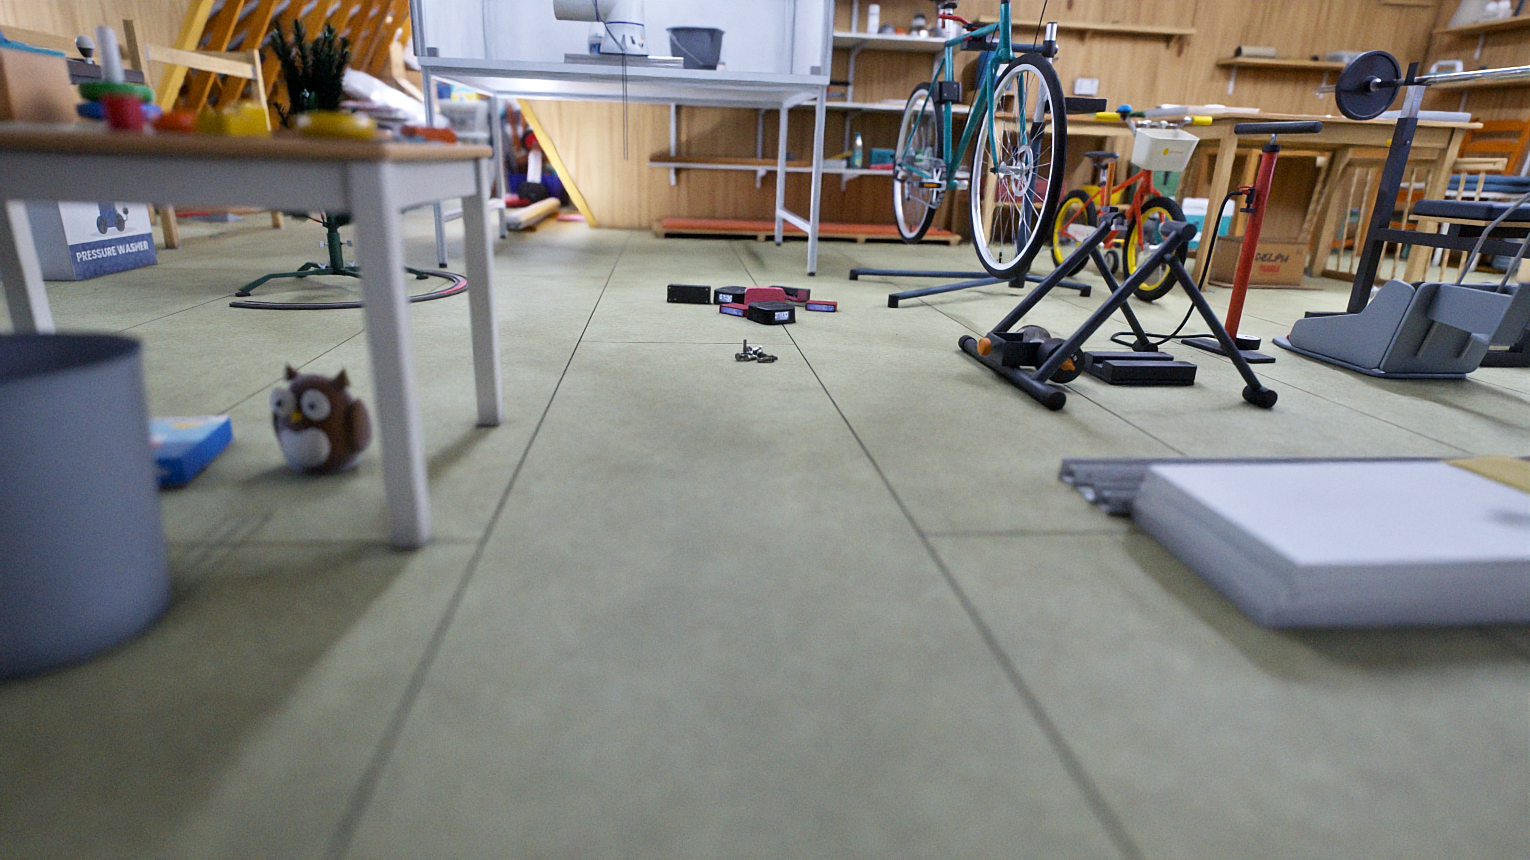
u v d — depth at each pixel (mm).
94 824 612
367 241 922
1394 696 822
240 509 1139
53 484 741
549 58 4368
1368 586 929
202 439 1260
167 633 850
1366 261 2836
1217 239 3829
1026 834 636
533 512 1164
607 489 1252
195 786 652
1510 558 935
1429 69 5563
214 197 901
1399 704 810
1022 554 1093
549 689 785
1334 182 4062
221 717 730
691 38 4013
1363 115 2878
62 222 2746
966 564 1060
